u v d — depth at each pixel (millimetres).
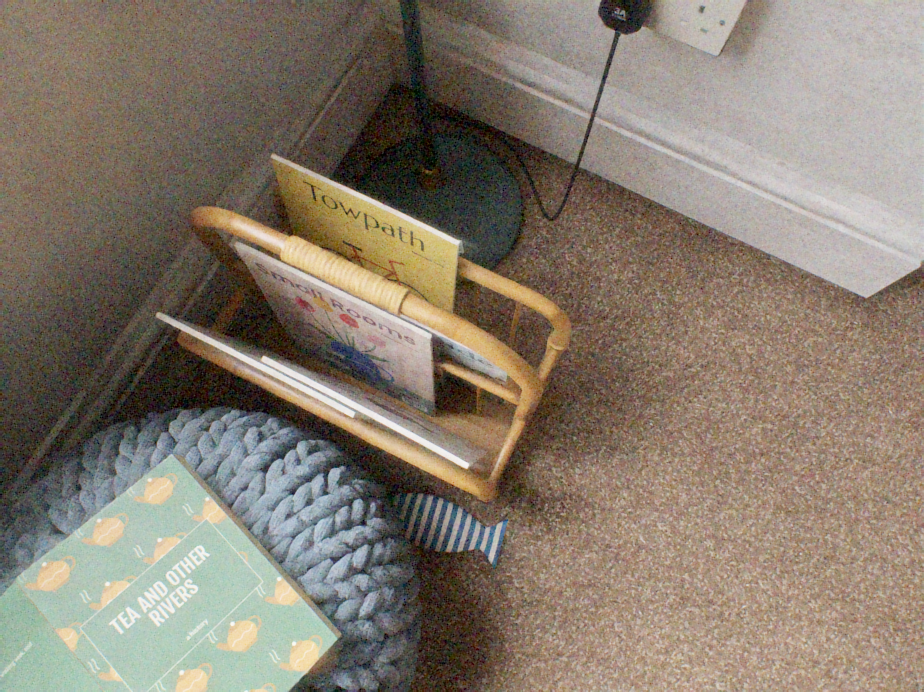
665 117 834
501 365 523
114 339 753
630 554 845
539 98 906
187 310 822
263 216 880
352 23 881
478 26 872
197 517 517
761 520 854
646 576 837
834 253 885
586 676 805
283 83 817
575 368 915
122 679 467
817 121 733
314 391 569
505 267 959
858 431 885
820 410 893
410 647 610
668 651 812
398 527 682
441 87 1001
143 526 508
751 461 876
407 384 753
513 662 811
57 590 482
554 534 853
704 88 772
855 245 850
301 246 524
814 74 682
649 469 874
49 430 727
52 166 568
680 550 845
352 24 882
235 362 634
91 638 474
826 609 823
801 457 876
